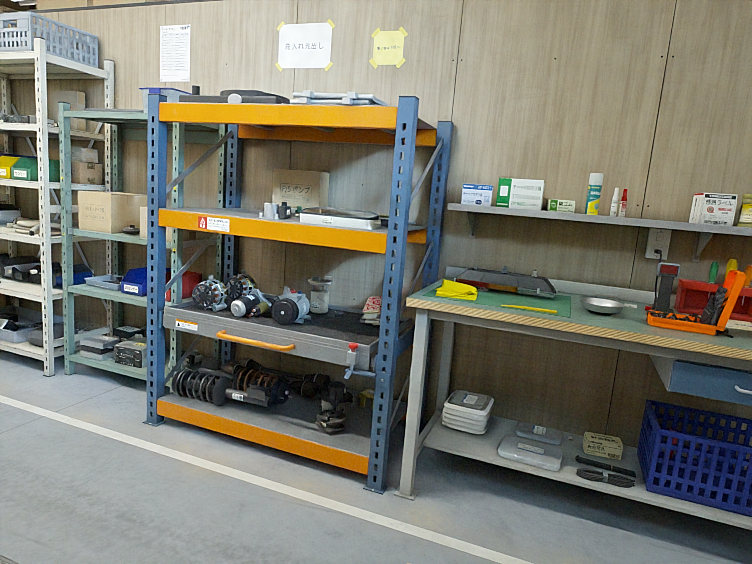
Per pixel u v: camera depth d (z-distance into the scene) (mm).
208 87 2773
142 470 2024
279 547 1654
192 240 2653
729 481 1917
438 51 2304
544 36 2138
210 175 2841
